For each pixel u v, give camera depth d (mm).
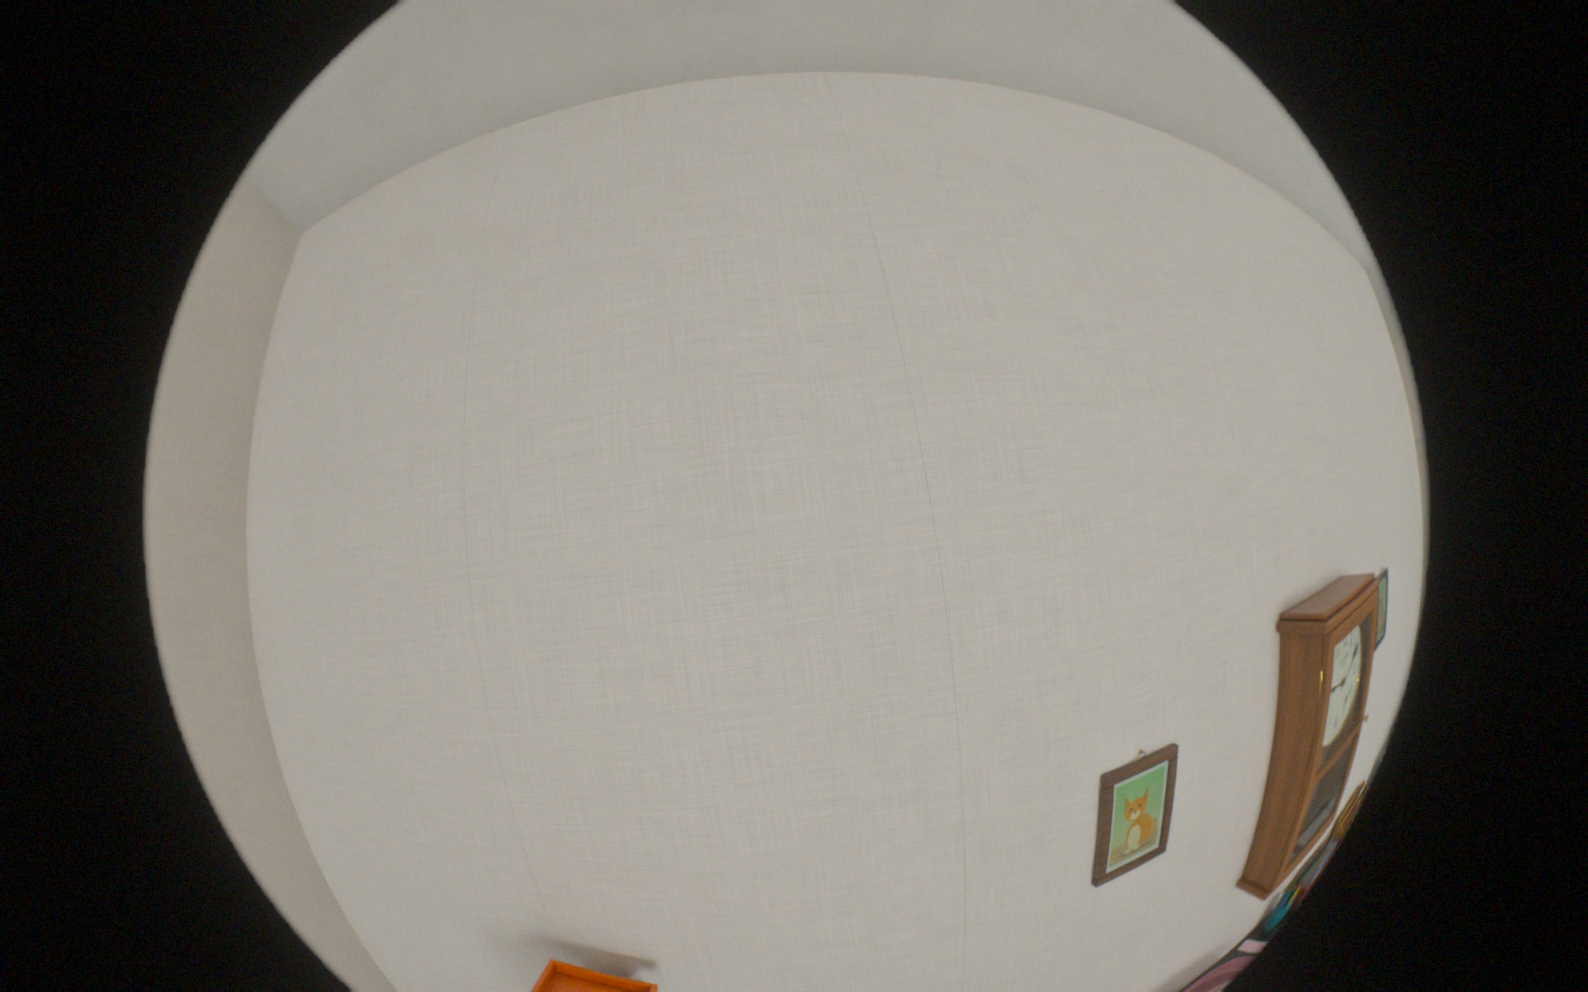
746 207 590
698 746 517
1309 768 409
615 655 525
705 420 556
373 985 352
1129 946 483
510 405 553
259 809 363
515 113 584
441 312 565
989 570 546
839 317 574
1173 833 509
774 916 493
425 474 541
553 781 506
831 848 506
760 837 506
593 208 586
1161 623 544
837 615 537
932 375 569
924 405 565
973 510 553
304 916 306
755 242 584
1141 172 634
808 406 561
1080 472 562
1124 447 568
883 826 511
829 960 486
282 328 561
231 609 453
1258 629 547
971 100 633
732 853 503
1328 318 636
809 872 502
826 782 516
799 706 525
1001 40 527
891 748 522
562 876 490
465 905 474
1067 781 520
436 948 455
